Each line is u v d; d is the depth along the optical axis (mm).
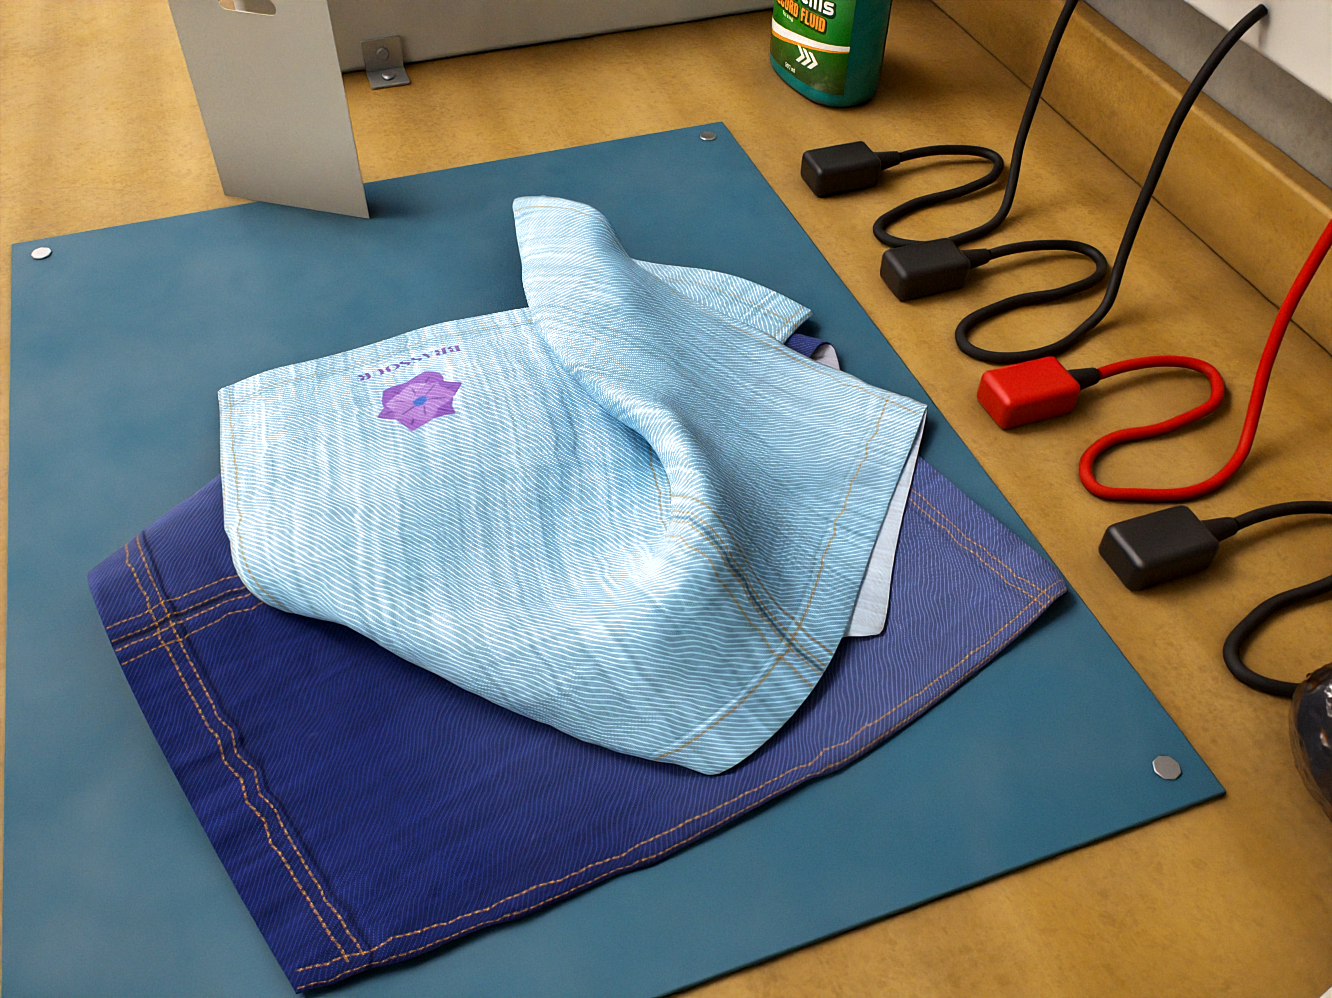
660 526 477
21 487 508
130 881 390
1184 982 377
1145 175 680
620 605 424
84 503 503
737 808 408
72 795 411
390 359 543
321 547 437
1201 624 474
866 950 382
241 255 623
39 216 649
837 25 702
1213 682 455
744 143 713
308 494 462
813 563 469
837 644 448
